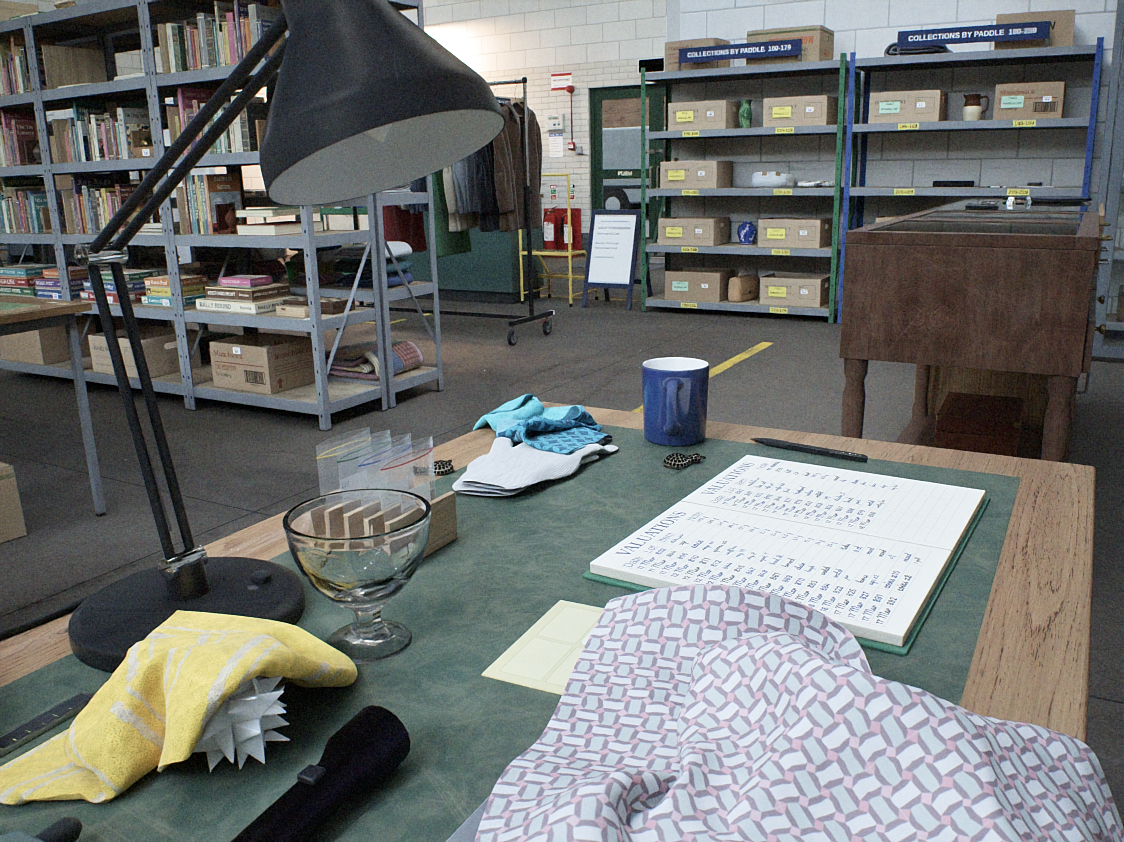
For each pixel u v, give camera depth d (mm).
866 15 6401
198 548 694
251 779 509
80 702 580
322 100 441
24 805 487
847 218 6328
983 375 3310
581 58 11494
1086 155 5529
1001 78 6083
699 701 544
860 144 6633
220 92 538
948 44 6191
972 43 6117
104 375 4802
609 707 569
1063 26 5487
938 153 6390
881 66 6416
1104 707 1867
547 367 5298
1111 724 1809
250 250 4840
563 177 12020
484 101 473
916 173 6493
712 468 1025
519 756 513
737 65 6930
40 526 3010
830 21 6529
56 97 4469
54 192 4648
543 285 9120
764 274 7218
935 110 5932
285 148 452
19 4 4793
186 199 4272
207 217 4233
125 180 5019
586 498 941
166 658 524
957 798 438
